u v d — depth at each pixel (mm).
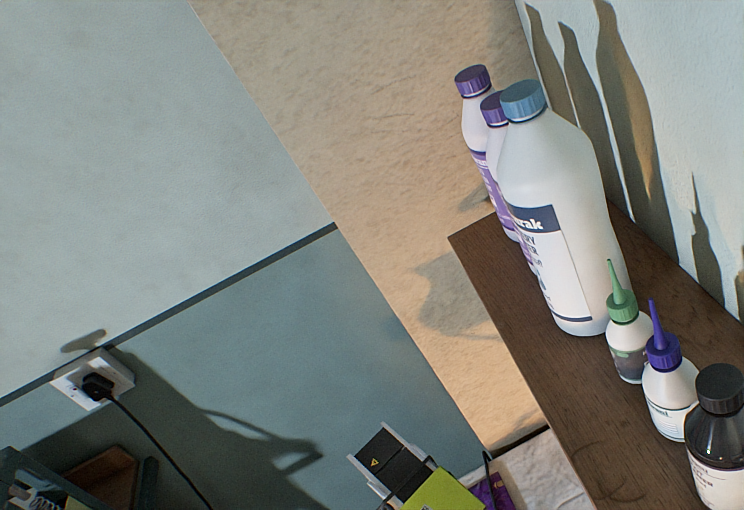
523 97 464
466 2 703
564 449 536
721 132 427
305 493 1945
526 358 623
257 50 657
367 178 782
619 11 481
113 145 1198
